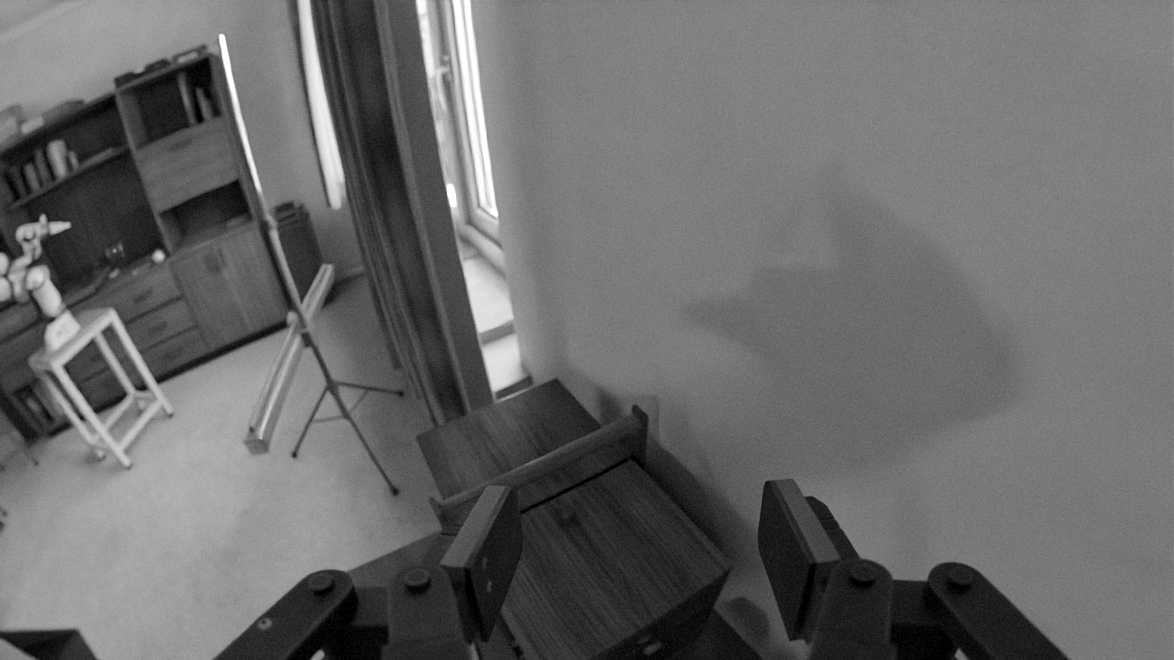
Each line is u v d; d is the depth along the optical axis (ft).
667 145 1.093
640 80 1.066
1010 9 0.334
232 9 5.873
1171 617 0.264
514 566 0.363
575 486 1.488
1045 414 0.493
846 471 0.951
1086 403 0.422
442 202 1.843
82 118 4.998
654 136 1.118
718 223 1.056
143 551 4.213
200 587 3.938
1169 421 0.295
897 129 0.585
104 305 5.902
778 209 0.885
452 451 1.626
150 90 5.664
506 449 1.622
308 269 8.722
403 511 5.010
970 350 0.603
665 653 1.411
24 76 3.811
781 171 0.838
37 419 5.721
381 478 5.424
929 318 0.663
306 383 7.094
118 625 3.277
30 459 5.183
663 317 1.404
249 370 7.529
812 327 0.922
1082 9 0.248
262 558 4.376
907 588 0.207
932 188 0.574
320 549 4.542
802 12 0.623
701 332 1.271
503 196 2.130
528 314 2.417
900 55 0.517
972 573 0.183
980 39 0.395
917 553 0.801
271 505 5.031
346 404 6.609
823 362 0.925
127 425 6.328
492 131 1.963
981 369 0.592
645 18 0.945
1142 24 0.189
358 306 9.096
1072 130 0.337
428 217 1.832
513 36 1.482
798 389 1.018
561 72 1.337
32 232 4.214
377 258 1.937
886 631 0.166
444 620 0.215
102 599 3.497
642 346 1.571
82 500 4.771
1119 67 0.242
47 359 4.083
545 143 1.607
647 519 1.346
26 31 3.417
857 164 0.682
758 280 1.015
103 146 5.540
